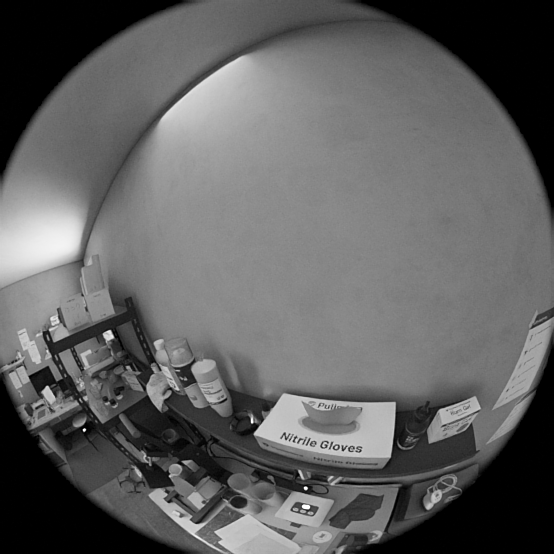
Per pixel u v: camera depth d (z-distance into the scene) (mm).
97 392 519
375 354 261
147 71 161
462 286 170
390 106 150
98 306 518
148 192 448
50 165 198
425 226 187
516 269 94
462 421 106
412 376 232
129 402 512
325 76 172
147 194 452
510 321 107
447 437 119
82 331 401
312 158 237
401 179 187
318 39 127
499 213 103
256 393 422
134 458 364
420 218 188
